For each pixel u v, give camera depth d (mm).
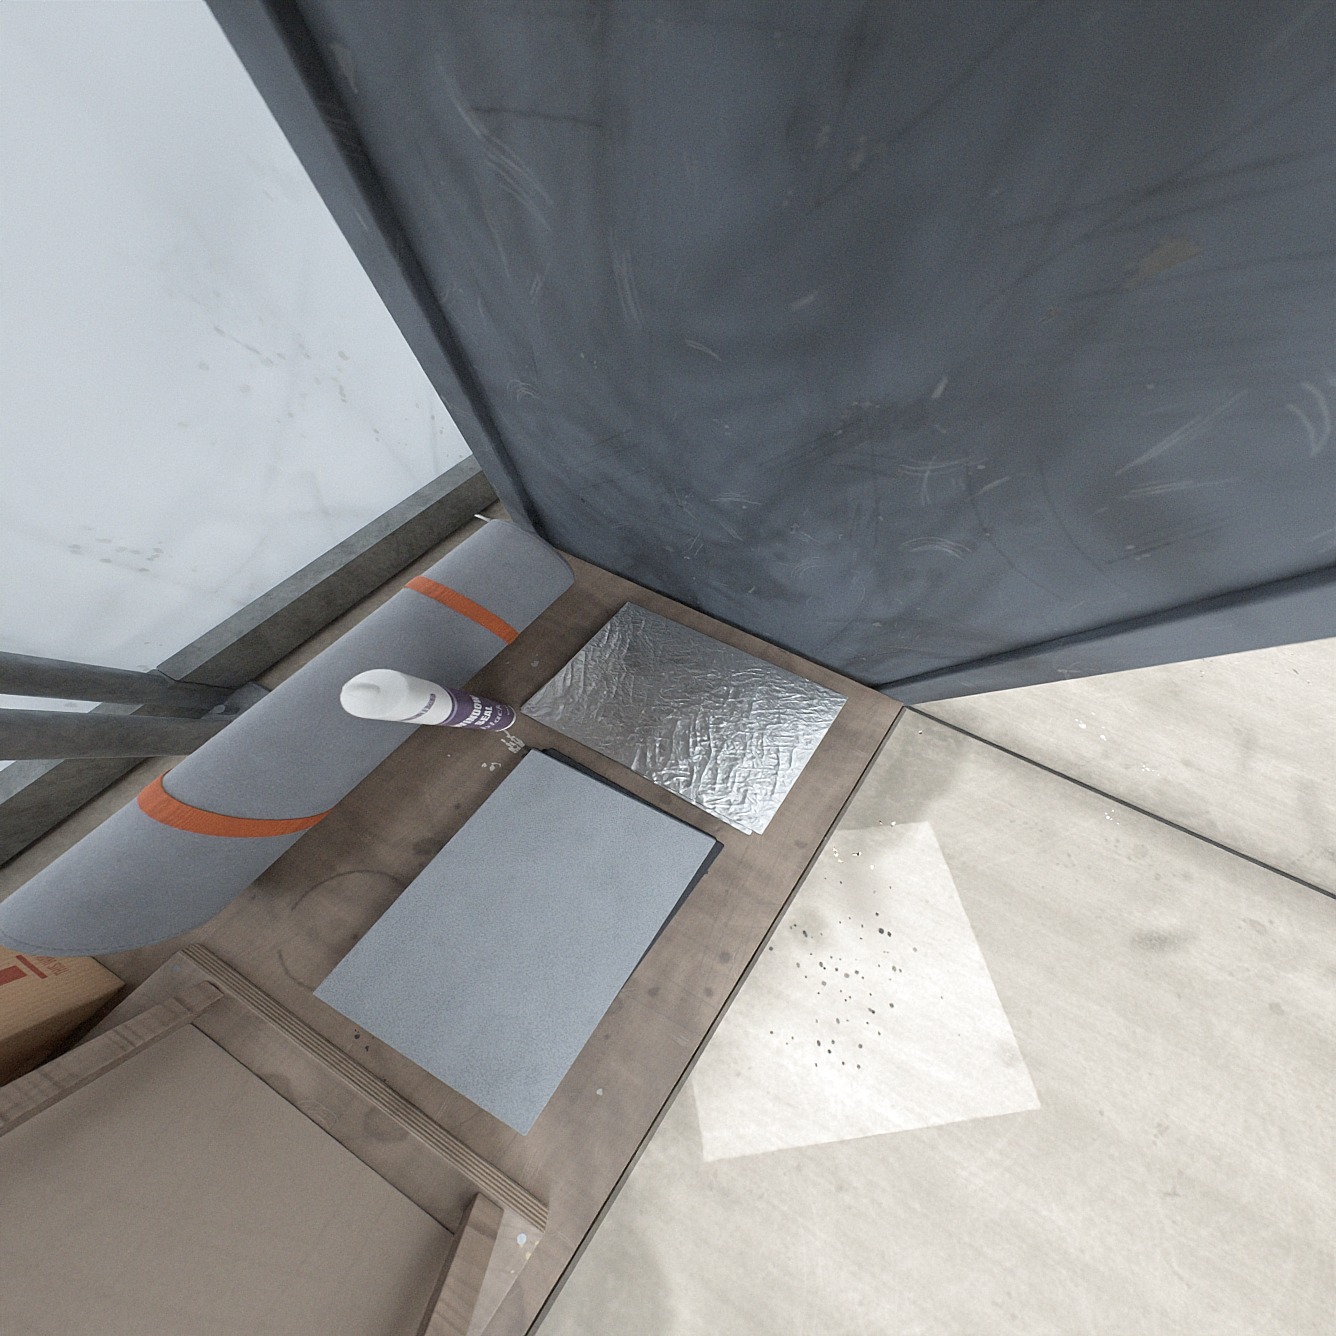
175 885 284
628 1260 425
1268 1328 417
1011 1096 485
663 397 245
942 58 104
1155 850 600
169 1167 252
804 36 111
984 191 120
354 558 659
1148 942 553
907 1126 472
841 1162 458
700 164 144
